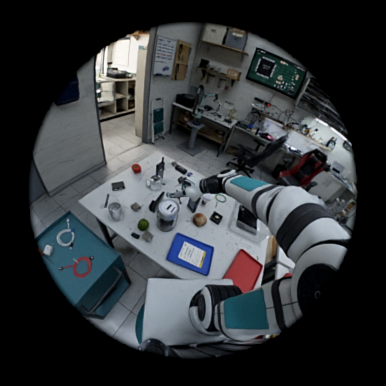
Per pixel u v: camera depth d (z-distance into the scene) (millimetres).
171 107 3279
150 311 408
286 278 201
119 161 2502
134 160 2618
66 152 1661
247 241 1020
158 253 821
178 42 2296
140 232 883
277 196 211
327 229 139
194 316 380
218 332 353
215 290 362
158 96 2704
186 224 1002
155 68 2238
